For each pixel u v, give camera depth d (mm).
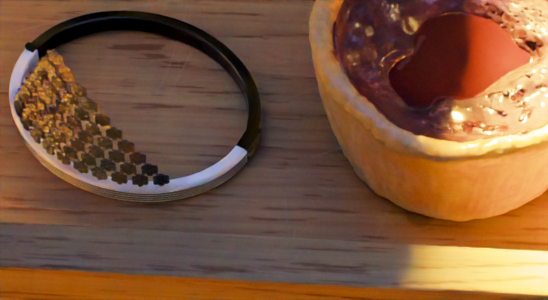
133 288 341
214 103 397
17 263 337
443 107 360
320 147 389
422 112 360
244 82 394
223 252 339
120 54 406
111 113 394
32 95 365
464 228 374
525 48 374
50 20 413
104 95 398
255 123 386
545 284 336
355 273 337
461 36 377
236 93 399
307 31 412
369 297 339
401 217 376
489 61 372
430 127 355
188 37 406
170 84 400
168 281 338
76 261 337
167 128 392
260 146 388
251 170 384
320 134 391
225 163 379
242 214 376
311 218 376
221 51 400
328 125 393
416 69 370
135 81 401
